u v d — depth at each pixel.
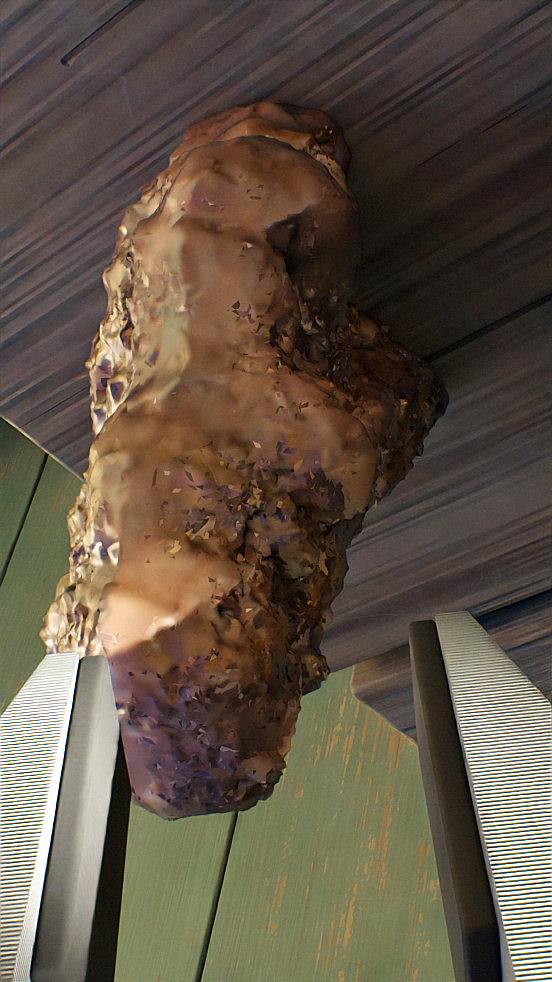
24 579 0.991
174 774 0.134
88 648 0.133
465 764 0.100
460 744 0.103
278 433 0.138
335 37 0.166
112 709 0.116
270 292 0.146
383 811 0.626
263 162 0.150
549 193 0.176
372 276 0.190
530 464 0.209
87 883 0.098
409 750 0.636
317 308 0.156
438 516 0.220
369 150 0.176
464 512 0.218
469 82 0.168
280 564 0.139
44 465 1.081
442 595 0.233
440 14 0.162
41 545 1.003
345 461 0.139
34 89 0.178
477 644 0.111
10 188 0.190
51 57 0.175
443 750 0.102
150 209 0.157
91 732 0.108
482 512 0.218
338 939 0.601
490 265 0.185
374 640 0.244
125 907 0.712
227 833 0.691
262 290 0.146
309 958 0.607
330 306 0.158
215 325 0.145
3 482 1.109
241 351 0.144
